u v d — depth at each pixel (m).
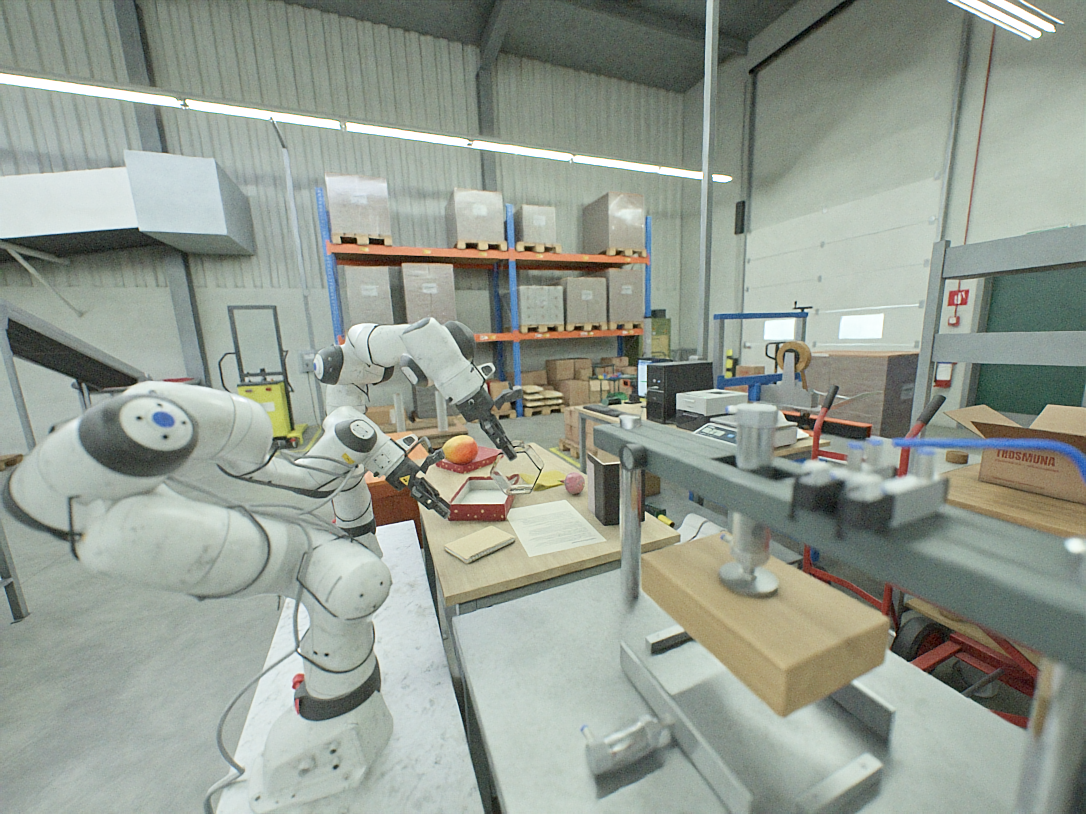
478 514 1.208
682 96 9.218
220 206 5.343
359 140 7.024
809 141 6.803
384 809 0.630
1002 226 4.856
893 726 0.501
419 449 2.328
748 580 0.525
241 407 0.638
